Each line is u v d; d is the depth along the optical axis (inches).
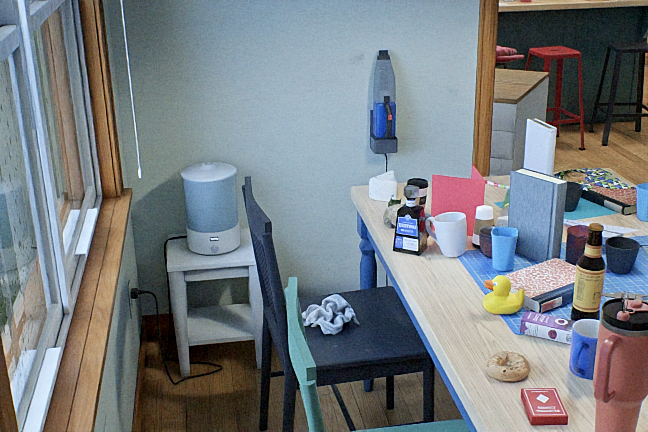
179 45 116.89
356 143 126.16
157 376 121.49
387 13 119.88
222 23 116.74
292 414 91.49
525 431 59.32
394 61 122.56
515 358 66.52
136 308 121.95
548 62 209.52
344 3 118.41
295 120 123.39
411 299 79.35
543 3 216.81
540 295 75.51
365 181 128.59
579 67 212.17
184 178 114.68
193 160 123.11
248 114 121.95
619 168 204.75
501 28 228.01
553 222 82.68
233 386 118.70
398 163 128.39
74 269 83.56
